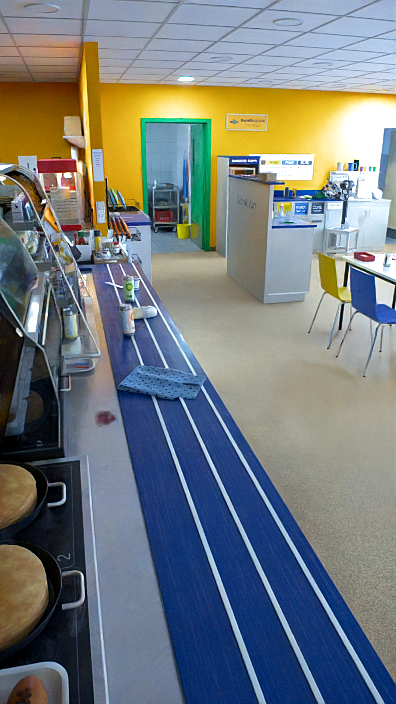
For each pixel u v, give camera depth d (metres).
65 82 7.247
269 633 0.879
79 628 0.812
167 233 10.505
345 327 5.128
